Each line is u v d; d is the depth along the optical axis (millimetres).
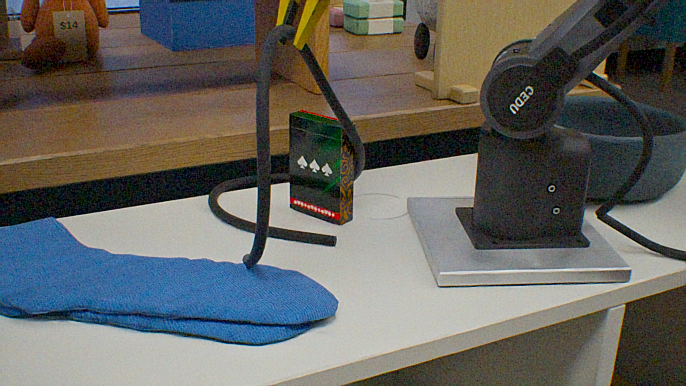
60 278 542
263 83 492
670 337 941
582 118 848
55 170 688
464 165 831
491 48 890
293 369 474
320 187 676
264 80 493
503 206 606
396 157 914
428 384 862
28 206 737
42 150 693
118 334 506
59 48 998
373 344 502
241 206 713
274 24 974
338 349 495
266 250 628
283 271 563
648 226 688
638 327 987
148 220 679
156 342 498
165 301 516
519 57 554
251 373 469
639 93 4169
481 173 616
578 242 618
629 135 835
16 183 676
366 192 752
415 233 665
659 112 798
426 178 792
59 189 745
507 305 552
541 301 558
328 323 525
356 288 572
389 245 642
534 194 601
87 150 697
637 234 634
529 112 565
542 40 556
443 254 598
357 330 517
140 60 1055
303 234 640
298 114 675
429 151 933
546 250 607
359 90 919
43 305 511
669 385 953
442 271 571
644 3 453
